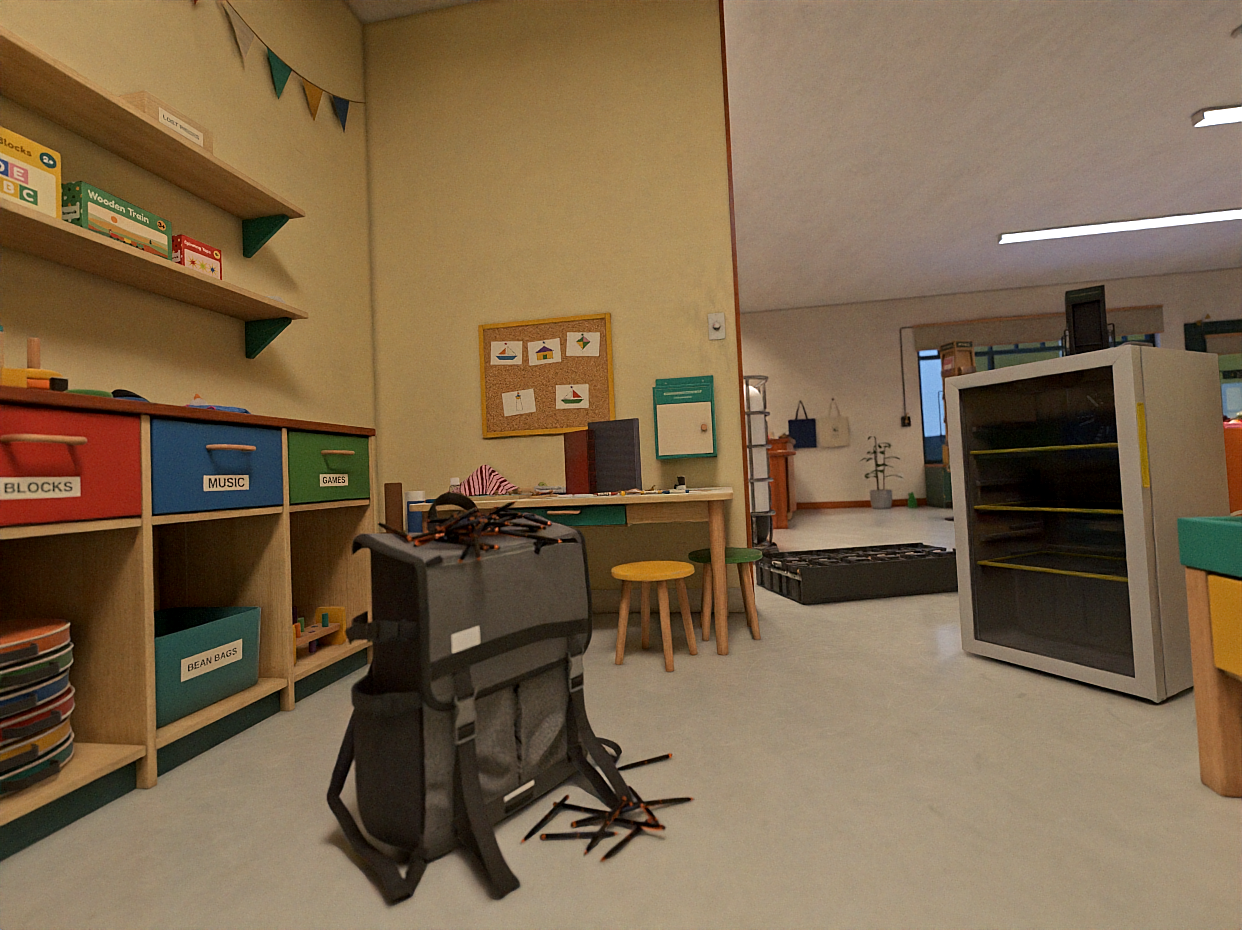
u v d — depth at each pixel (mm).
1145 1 2936
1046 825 952
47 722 1055
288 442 1636
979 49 3225
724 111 2529
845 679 1640
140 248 1554
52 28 1494
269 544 1612
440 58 2775
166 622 1610
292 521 2045
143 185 1711
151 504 1239
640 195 2590
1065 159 4471
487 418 2679
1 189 1270
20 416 1015
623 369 2586
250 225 2054
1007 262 6773
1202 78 3568
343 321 2586
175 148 1618
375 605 1015
